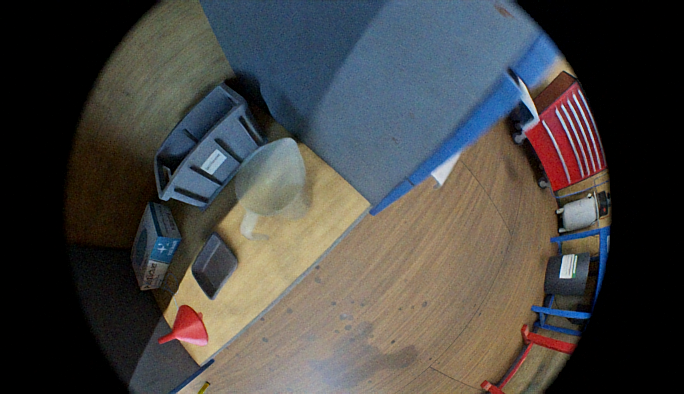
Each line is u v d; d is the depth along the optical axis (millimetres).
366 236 543
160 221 292
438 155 128
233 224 367
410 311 489
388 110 132
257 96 365
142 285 215
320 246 360
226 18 90
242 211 374
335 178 391
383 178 245
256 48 158
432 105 92
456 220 555
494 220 556
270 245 359
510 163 631
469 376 367
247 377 404
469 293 493
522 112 59
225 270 342
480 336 436
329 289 509
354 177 335
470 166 607
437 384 385
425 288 506
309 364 442
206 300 323
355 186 372
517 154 657
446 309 484
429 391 376
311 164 398
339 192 384
